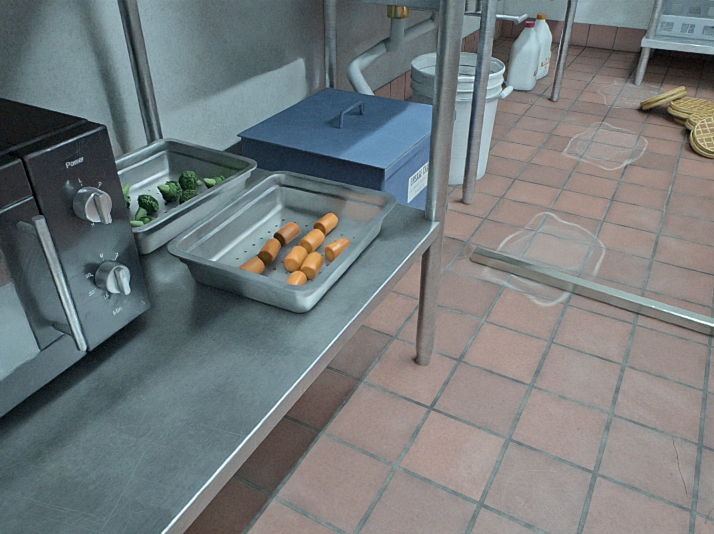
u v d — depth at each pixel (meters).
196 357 0.792
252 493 1.033
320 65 2.053
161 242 1.014
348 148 1.461
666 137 2.373
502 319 1.426
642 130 2.436
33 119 0.714
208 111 1.627
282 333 0.832
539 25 2.913
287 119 1.629
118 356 0.794
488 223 1.807
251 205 1.056
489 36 1.616
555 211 1.869
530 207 1.891
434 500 1.020
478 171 2.032
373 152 1.440
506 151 2.261
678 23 2.754
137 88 1.298
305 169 1.490
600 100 2.746
